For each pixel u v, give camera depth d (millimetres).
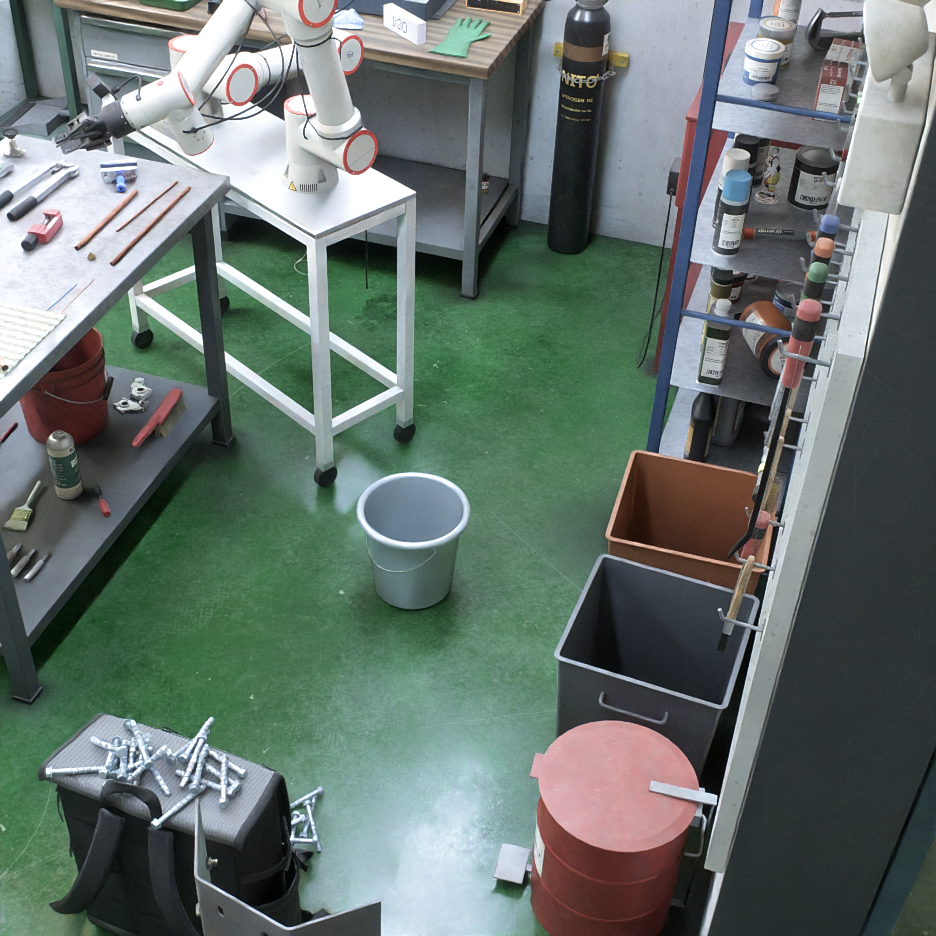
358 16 4310
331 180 3484
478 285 4723
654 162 4788
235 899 1525
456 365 4341
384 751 3127
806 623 1633
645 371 4356
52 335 2879
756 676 1853
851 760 1751
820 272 1762
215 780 2448
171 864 2375
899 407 1412
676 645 3154
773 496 2307
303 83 5041
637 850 2501
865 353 1525
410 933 2767
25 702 3192
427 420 4110
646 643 3185
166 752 2423
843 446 1463
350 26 4257
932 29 1803
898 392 1401
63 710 3184
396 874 2874
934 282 1315
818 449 1596
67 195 3355
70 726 3148
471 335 4479
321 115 3246
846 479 1488
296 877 2547
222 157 3609
